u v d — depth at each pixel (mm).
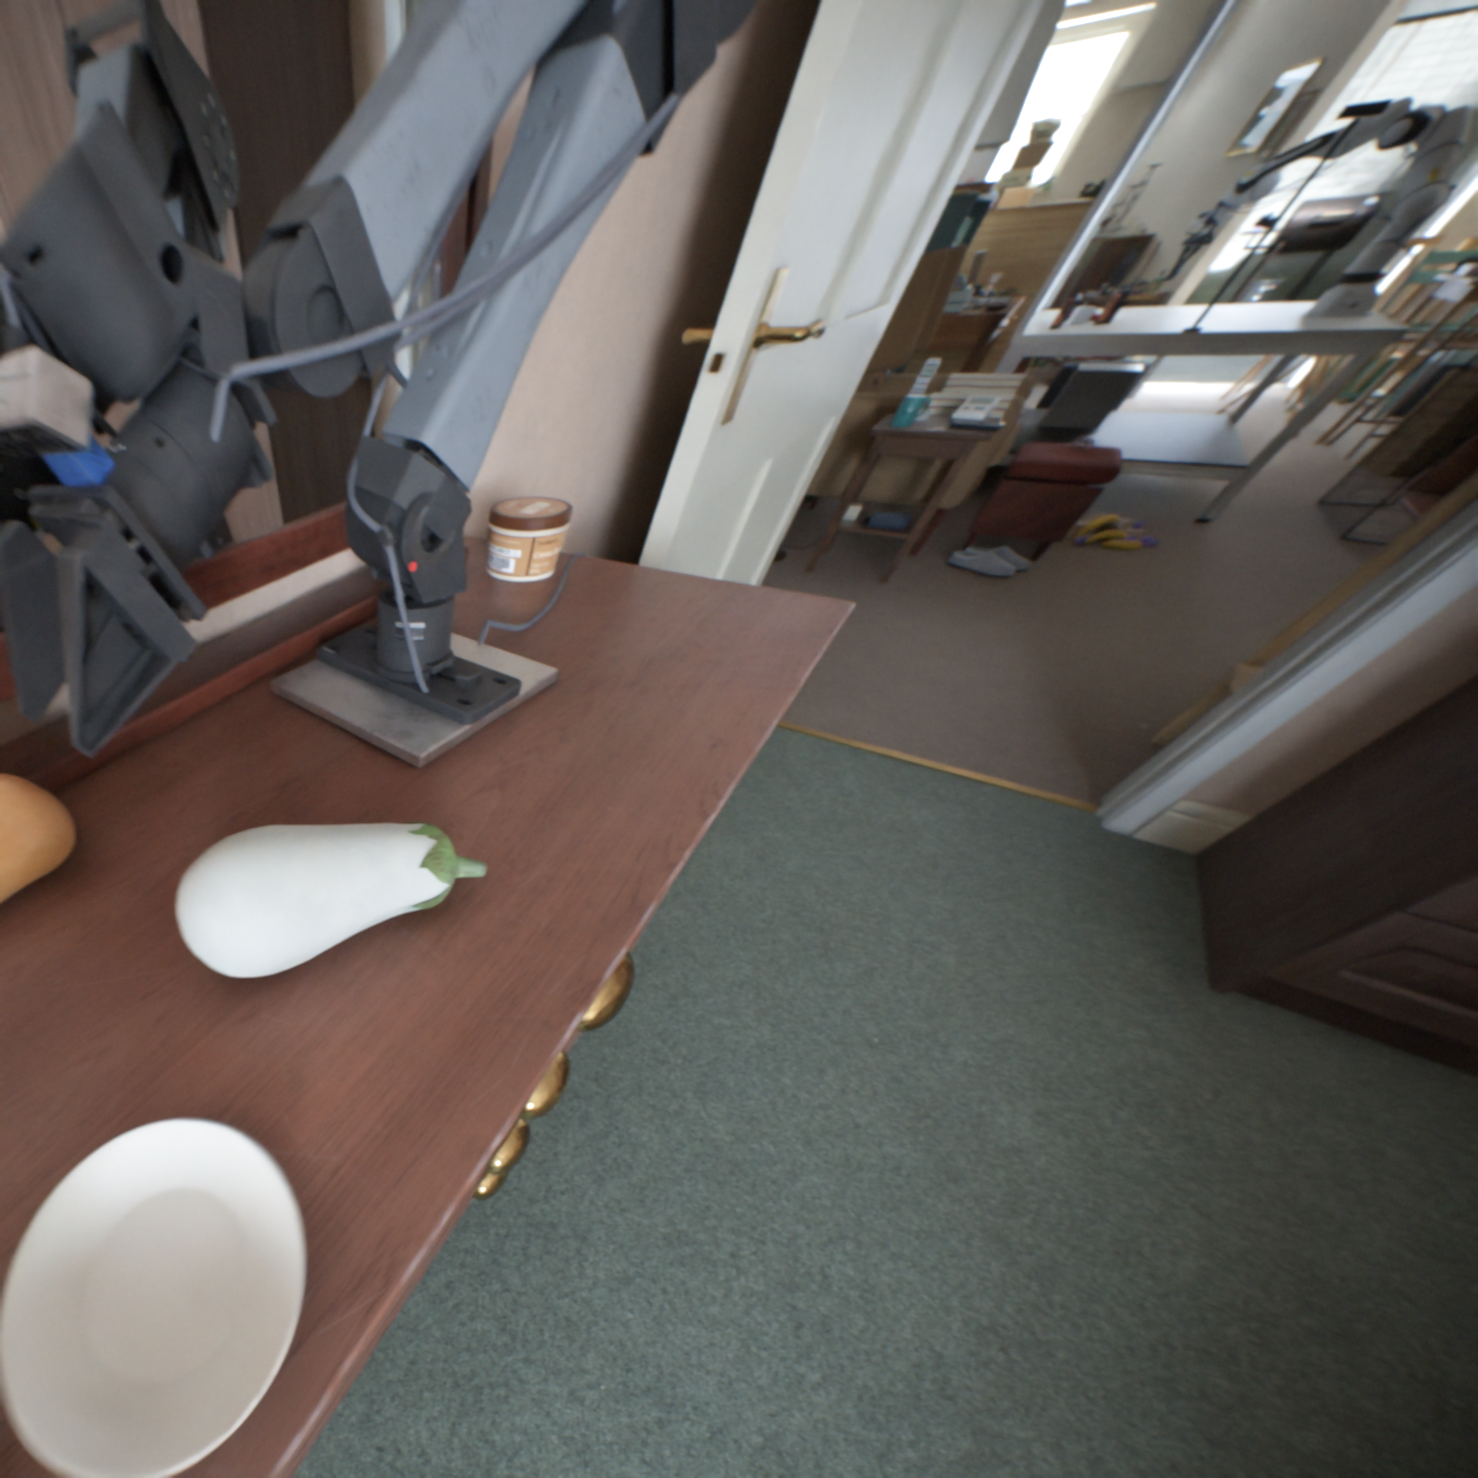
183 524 300
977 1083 1089
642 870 335
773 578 2777
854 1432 782
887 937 1326
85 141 217
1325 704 1199
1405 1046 1074
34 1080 268
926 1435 776
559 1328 878
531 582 647
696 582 618
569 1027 270
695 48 270
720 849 1554
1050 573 2619
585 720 447
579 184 296
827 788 1697
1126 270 5054
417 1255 211
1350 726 1195
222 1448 179
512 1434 802
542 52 258
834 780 1720
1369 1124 1000
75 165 217
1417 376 3966
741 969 1293
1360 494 2917
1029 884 1406
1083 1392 795
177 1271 205
